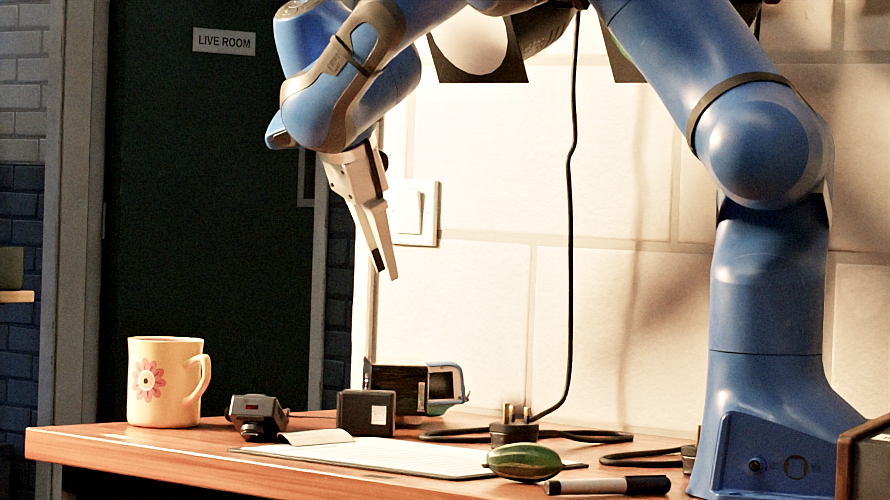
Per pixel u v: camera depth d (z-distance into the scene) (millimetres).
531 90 3230
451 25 2975
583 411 3166
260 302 7498
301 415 3015
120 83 7108
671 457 2823
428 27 2733
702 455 2468
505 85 3260
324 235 6289
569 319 3113
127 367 7146
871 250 2876
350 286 6246
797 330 2439
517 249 3243
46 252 7047
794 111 2380
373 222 3063
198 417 2974
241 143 7420
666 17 2451
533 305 3226
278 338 7556
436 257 3341
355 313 3424
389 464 2619
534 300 3225
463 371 3306
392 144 3398
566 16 2992
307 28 2916
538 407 3216
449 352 3323
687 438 3056
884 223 2864
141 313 7175
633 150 3115
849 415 2434
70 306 7057
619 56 2824
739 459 2429
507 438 2818
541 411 3213
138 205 7151
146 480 2819
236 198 7414
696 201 3047
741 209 2503
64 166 7022
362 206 3059
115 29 7125
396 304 3391
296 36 2922
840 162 2906
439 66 3019
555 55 3201
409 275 3375
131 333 7152
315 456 2669
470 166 3300
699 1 2456
